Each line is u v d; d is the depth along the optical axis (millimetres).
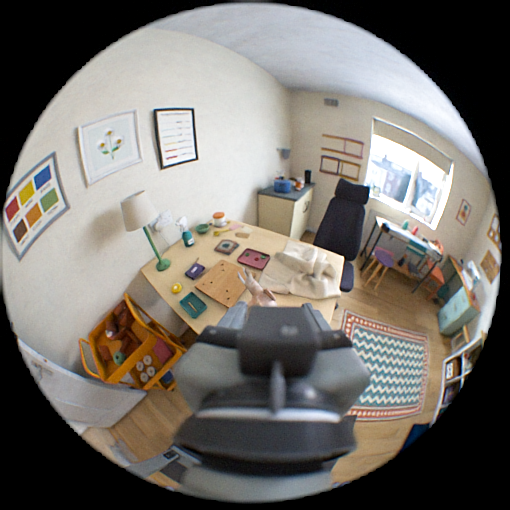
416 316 905
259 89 770
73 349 235
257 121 993
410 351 624
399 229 1090
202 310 483
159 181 609
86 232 350
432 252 750
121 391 385
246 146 1046
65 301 256
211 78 433
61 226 219
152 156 507
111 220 456
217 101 595
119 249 536
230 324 110
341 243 1197
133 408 431
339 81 535
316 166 1748
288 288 534
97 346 364
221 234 889
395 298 1219
